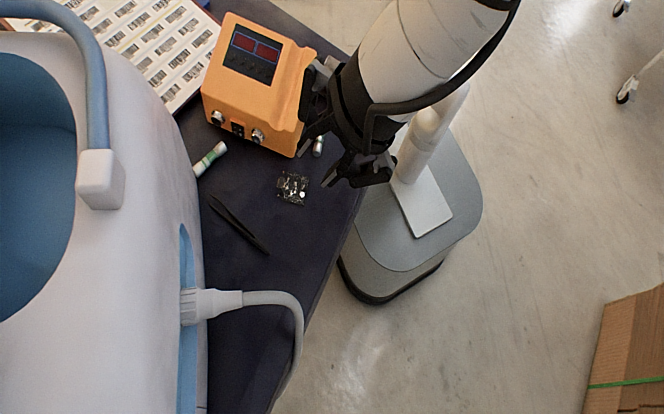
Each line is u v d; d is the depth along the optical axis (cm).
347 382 109.7
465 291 128.6
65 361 18.4
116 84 23.4
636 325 118.1
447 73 26.3
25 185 24.4
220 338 39.5
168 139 30.8
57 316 18.9
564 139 167.8
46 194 24.4
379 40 27.2
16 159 25.0
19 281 22.1
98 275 19.8
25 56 22.2
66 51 22.8
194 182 42.4
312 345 112.0
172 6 55.3
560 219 149.1
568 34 200.7
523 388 118.9
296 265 44.3
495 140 159.6
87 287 19.5
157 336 22.3
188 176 38.4
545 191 153.5
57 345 18.5
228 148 48.9
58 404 17.9
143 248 22.1
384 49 26.8
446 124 83.0
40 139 25.8
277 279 43.2
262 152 49.6
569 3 213.0
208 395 37.2
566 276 138.9
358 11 176.1
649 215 159.1
